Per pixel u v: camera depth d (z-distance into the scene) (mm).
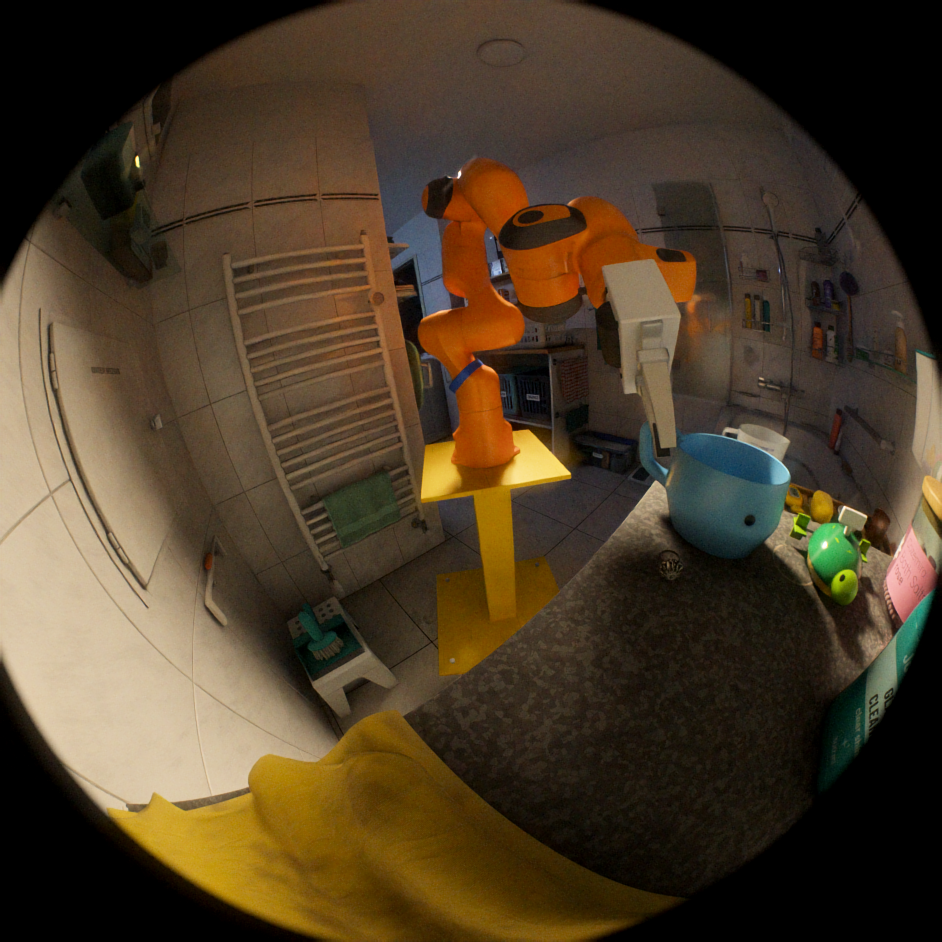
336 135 566
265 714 378
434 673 859
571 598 201
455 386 665
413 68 381
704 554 199
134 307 356
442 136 1031
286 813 54
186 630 309
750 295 872
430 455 844
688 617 154
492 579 917
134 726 81
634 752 88
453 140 1088
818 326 560
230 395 753
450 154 1264
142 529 289
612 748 95
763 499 141
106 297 213
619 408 1928
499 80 493
